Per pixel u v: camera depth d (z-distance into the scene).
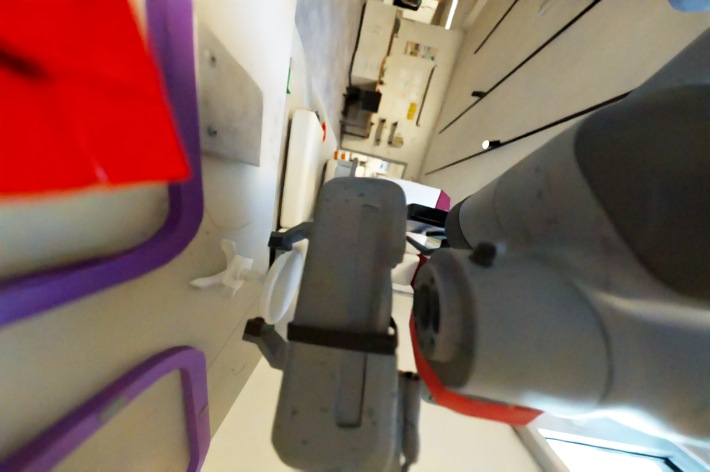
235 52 0.091
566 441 0.437
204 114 0.077
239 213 0.132
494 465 0.233
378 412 0.076
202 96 0.074
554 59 1.373
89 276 0.052
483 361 0.058
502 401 0.065
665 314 0.052
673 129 0.051
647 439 0.455
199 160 0.081
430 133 3.953
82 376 0.059
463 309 0.070
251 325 0.111
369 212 0.115
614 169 0.060
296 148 0.329
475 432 0.270
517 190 0.097
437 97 3.714
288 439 0.079
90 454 0.066
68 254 0.051
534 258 0.080
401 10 5.380
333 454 0.073
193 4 0.066
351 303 0.098
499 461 0.238
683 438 0.052
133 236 0.067
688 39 0.733
